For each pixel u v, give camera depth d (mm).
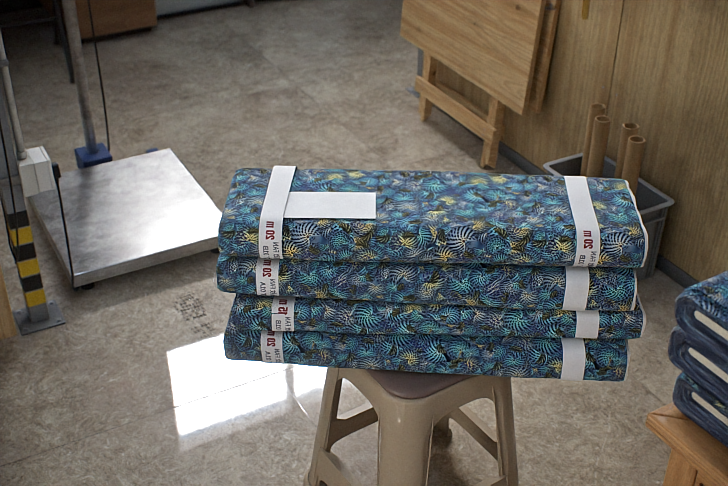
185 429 2375
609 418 2411
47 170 2490
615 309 1753
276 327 1807
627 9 2772
